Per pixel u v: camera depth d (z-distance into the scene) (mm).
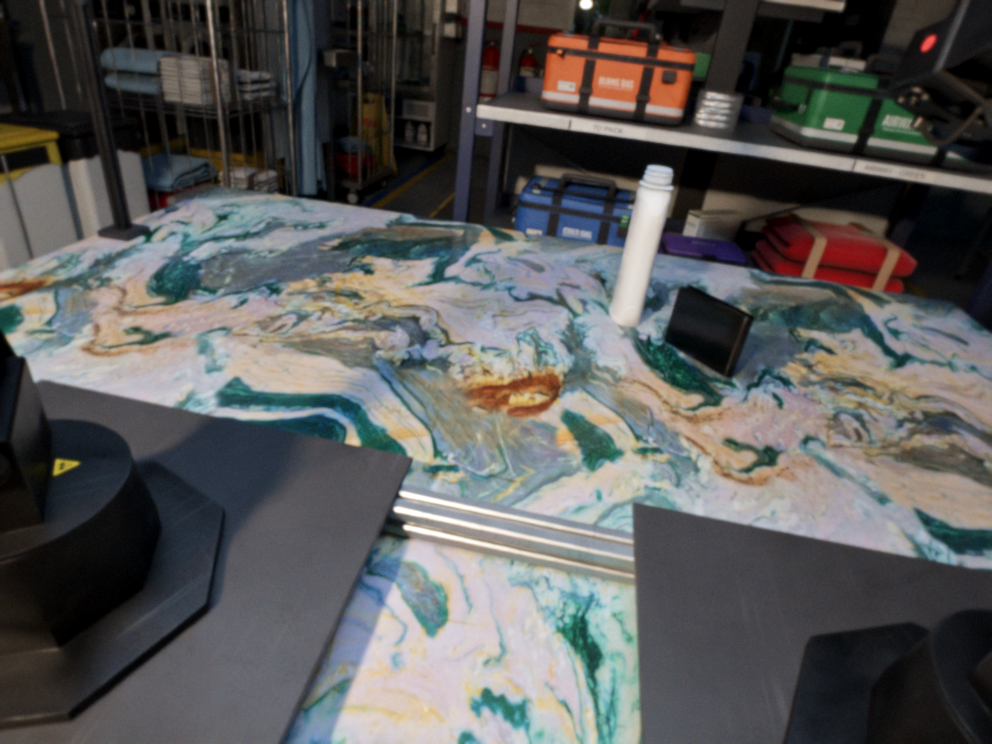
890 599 423
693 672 359
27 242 1834
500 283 973
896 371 839
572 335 832
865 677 356
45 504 317
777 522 537
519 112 1516
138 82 2174
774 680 359
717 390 738
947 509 577
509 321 851
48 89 3906
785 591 421
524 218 1719
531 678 383
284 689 325
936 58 369
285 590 381
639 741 354
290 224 1128
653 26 1491
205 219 1106
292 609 369
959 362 890
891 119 1393
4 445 276
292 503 449
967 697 271
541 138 2121
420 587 437
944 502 586
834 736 322
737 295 1040
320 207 1243
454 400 659
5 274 820
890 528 544
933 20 4473
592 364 764
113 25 3776
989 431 718
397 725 348
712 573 430
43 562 298
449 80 5275
